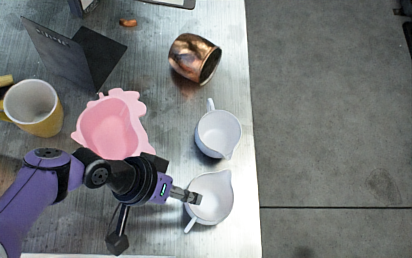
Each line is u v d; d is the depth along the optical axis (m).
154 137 0.733
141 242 0.650
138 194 0.468
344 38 2.066
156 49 0.817
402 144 1.840
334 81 1.935
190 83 0.795
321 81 1.922
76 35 0.798
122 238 0.485
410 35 2.142
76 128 0.716
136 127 0.670
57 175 0.374
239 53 0.846
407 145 1.842
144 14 0.851
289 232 1.577
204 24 0.865
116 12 0.842
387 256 1.597
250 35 1.976
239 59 0.839
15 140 0.690
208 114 0.714
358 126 1.844
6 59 0.754
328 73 1.950
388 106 1.921
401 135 1.860
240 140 0.689
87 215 0.655
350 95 1.914
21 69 0.750
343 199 1.674
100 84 0.760
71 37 0.797
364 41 2.079
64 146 0.699
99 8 0.839
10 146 0.684
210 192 0.700
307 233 1.586
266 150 1.716
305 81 1.907
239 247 0.671
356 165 1.754
